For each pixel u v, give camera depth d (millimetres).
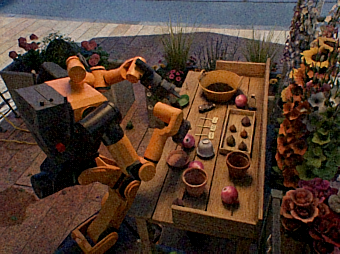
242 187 1367
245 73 2061
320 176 1141
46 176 1335
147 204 1330
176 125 1259
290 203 955
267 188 1821
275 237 614
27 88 1209
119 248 1859
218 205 1303
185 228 1317
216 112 1795
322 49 1338
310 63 1343
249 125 1678
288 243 1026
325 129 1061
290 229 965
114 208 1751
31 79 2960
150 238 1456
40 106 1100
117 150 1155
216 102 1868
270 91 2490
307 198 936
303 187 1045
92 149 1334
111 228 1771
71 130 1199
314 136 1092
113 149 1153
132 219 1980
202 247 1745
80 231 1816
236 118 1731
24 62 3076
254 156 1507
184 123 1353
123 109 3059
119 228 1962
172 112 1248
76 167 1368
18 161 2729
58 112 1137
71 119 1165
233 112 1757
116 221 1794
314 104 1019
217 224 1176
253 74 2051
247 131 1641
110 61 3072
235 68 2057
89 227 1796
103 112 1100
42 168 1370
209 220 1174
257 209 1139
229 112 1765
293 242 1000
